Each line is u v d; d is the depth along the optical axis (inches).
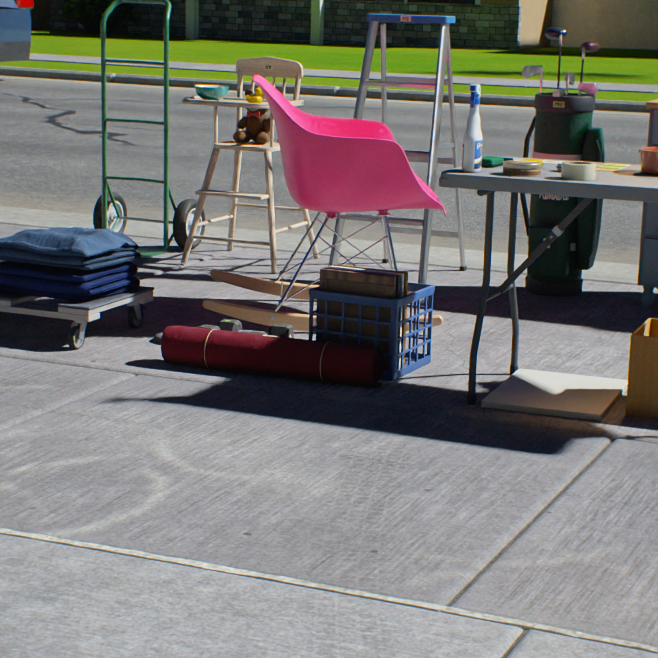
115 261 234.25
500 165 208.12
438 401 206.70
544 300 276.04
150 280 284.08
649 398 200.81
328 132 266.98
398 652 128.90
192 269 296.10
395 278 215.52
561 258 274.82
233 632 131.90
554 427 196.62
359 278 217.39
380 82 285.00
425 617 136.10
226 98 298.78
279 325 232.56
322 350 212.75
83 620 133.70
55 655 126.85
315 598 139.53
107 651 127.74
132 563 146.74
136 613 135.36
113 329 243.67
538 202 278.14
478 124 199.47
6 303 232.28
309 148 236.37
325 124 266.96
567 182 193.10
